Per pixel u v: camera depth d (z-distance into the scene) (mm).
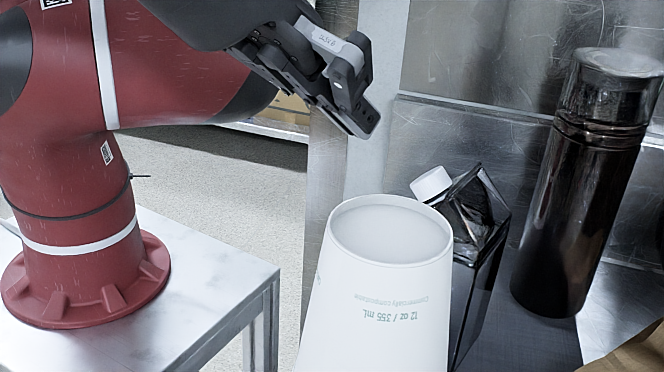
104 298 729
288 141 2934
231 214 2348
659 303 631
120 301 733
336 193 792
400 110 683
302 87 343
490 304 606
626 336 584
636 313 614
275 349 903
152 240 841
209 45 301
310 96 378
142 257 785
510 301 612
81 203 672
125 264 747
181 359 688
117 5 539
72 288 718
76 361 667
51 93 529
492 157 676
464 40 648
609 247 684
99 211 687
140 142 2826
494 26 632
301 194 2511
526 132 650
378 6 662
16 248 833
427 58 669
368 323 276
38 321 704
